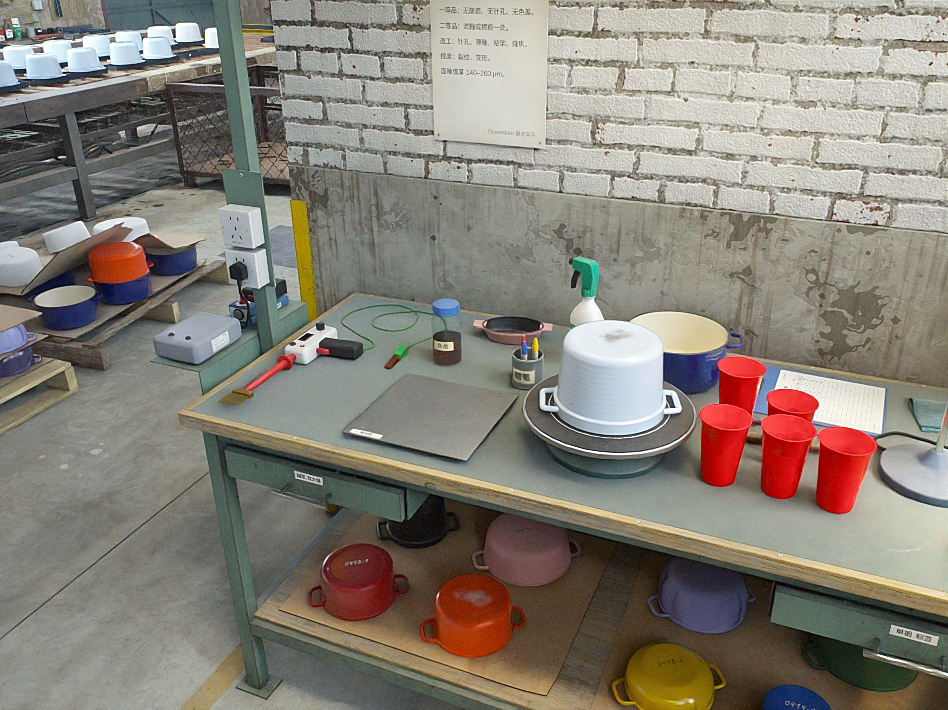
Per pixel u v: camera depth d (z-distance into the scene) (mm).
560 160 2074
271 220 5907
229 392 1928
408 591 2190
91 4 9649
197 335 1991
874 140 1783
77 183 5842
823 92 1784
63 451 3272
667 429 1597
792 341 2027
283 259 5193
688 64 1867
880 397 1868
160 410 3549
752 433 1710
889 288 1890
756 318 2039
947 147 1735
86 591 2570
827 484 1487
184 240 4693
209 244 5459
